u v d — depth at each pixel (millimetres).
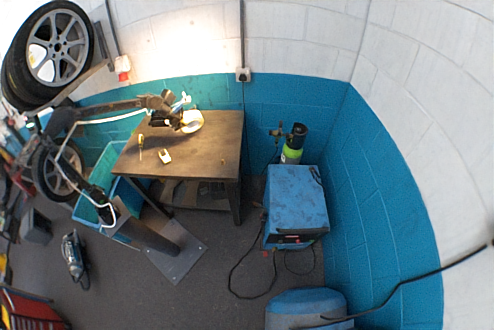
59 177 974
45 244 1074
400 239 500
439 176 341
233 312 1030
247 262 1304
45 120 1129
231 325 956
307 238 935
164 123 1042
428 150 396
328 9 606
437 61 268
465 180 224
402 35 394
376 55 619
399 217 534
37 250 964
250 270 1260
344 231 1019
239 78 948
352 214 945
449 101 267
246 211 1603
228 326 949
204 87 1067
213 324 955
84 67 641
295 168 1092
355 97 910
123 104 521
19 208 1255
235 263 1298
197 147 953
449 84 248
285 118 1255
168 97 687
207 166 868
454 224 245
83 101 1049
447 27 152
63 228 1298
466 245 172
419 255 368
